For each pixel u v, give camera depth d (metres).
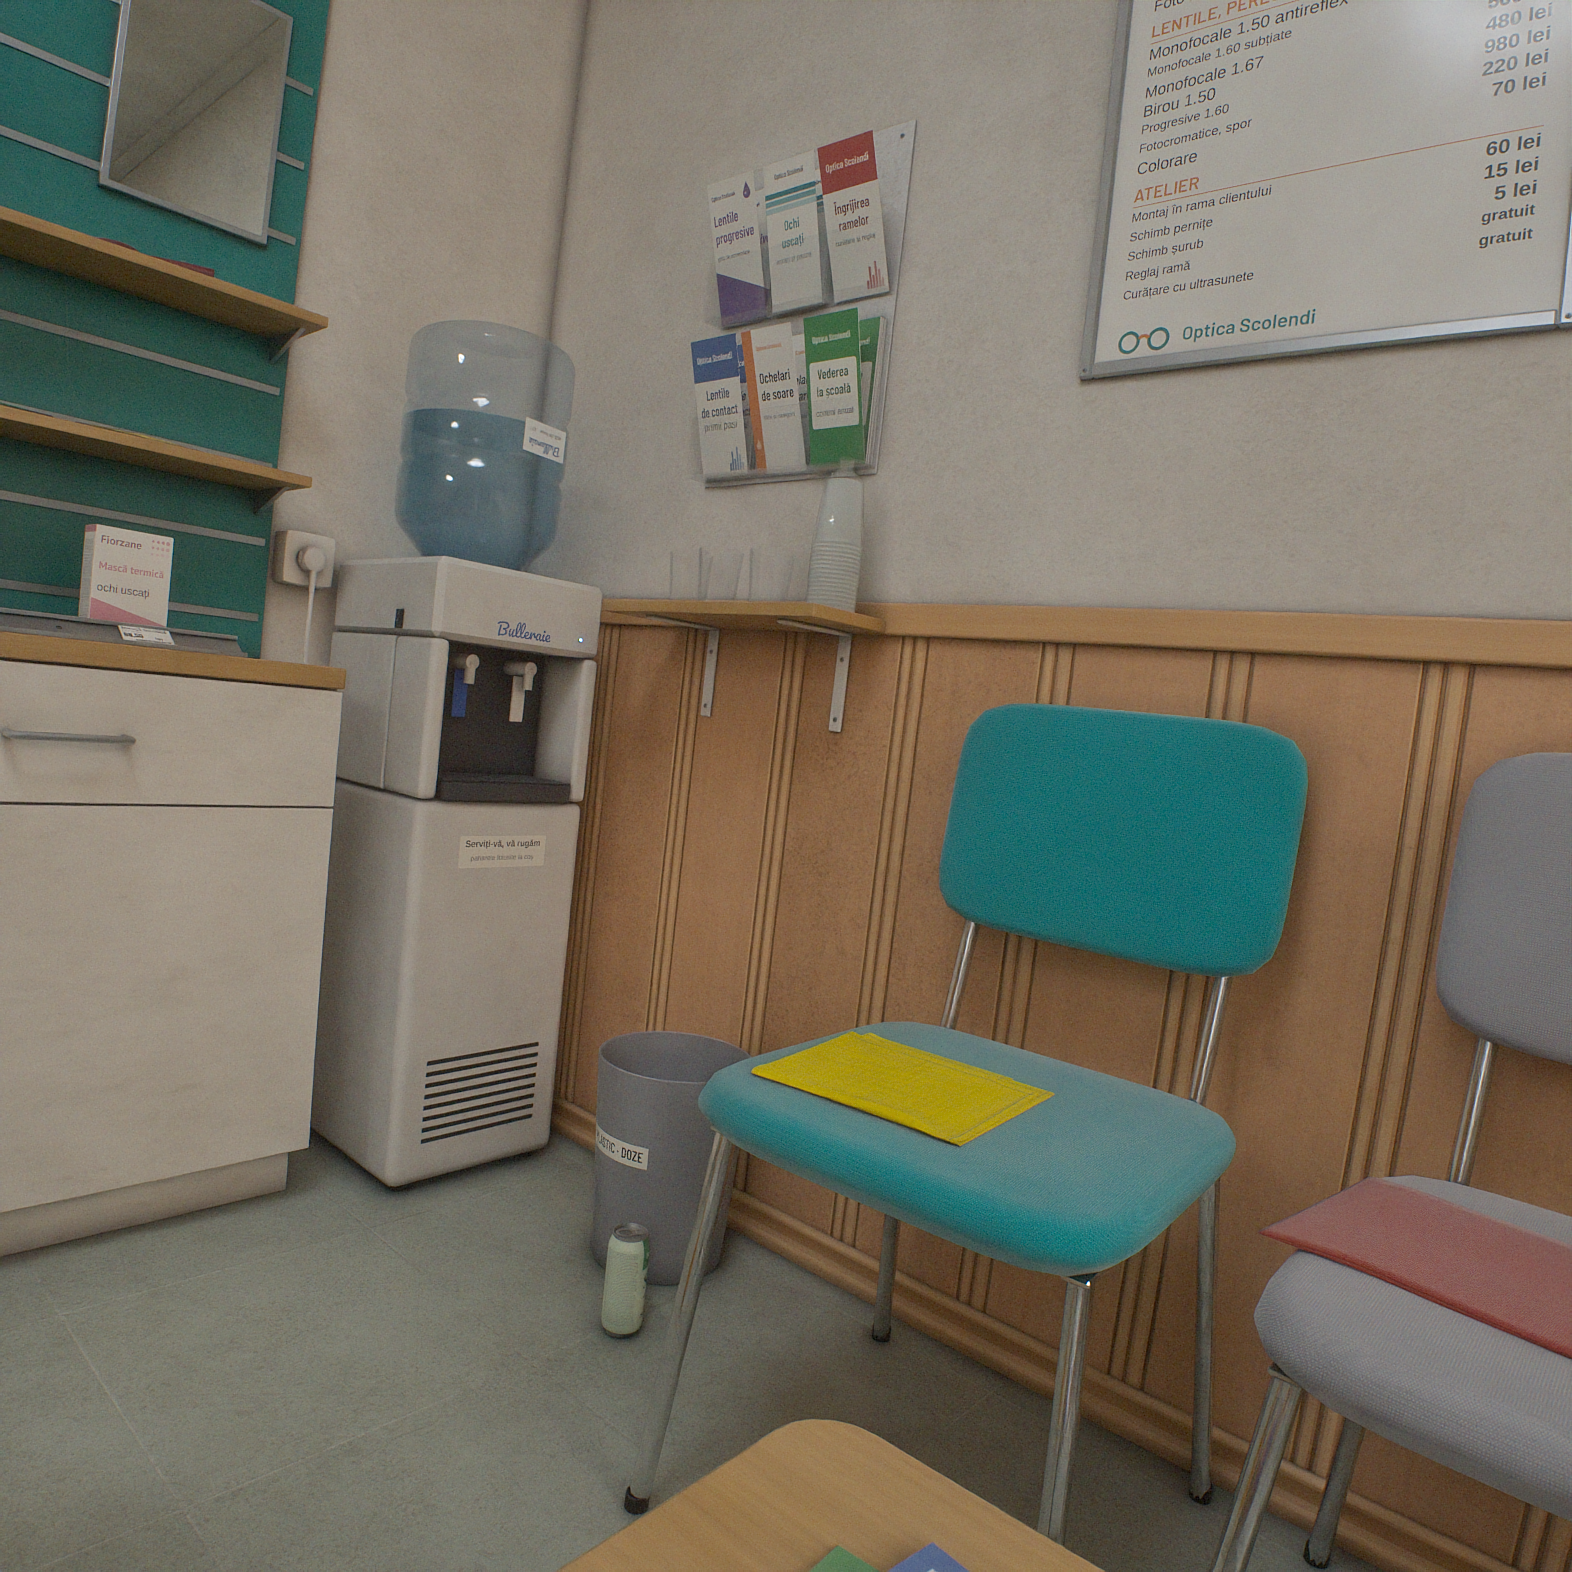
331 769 1.506
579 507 1.965
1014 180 1.379
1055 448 1.335
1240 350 1.174
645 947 1.818
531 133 1.950
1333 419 1.119
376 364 1.794
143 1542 0.907
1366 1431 1.069
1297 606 1.141
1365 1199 0.850
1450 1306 0.681
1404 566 1.072
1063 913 1.201
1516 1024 0.914
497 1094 1.737
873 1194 0.852
